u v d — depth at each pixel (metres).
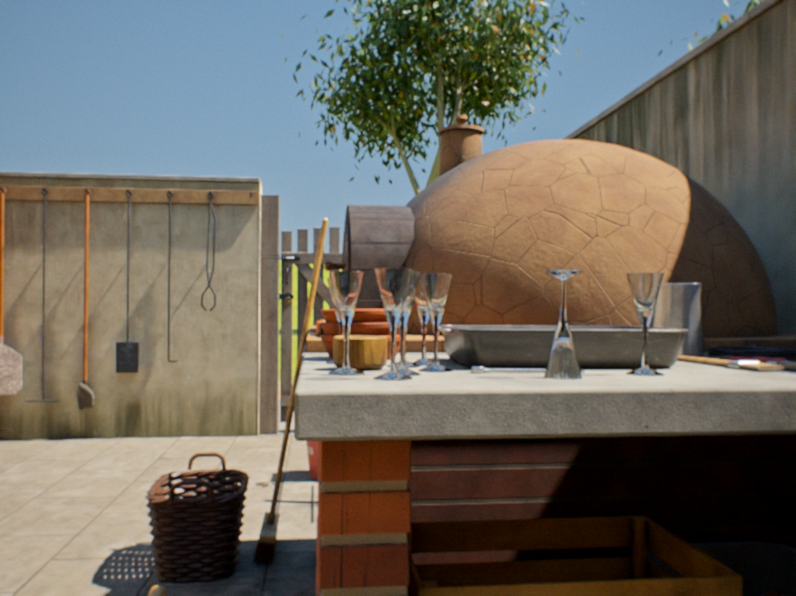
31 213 5.119
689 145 2.705
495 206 1.815
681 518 1.602
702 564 1.171
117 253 5.180
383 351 1.099
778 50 2.186
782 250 2.160
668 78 2.868
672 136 2.834
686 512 1.604
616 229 1.709
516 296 1.688
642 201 1.769
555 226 1.724
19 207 5.111
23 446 4.834
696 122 2.657
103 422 5.153
